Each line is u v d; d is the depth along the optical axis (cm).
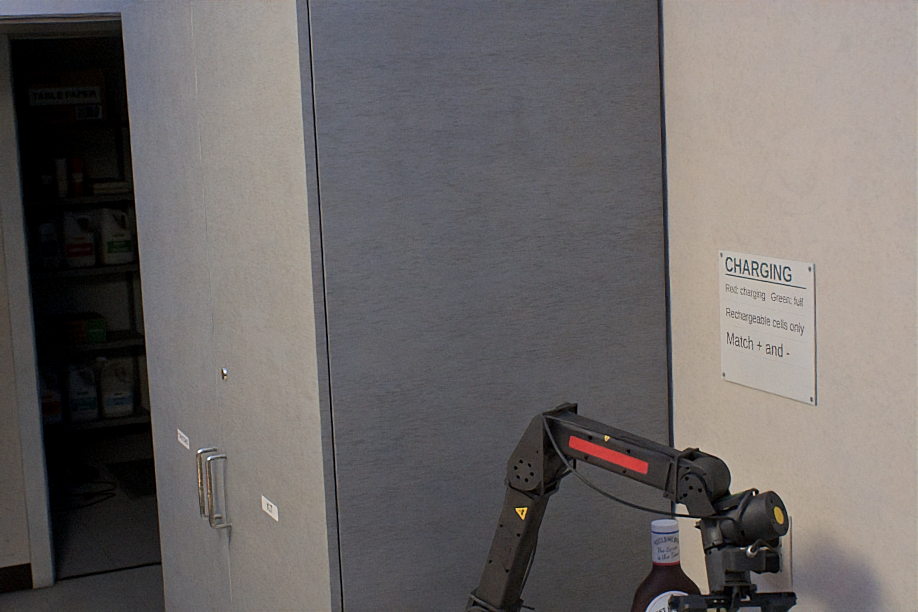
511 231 245.1
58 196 796.1
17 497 591.4
